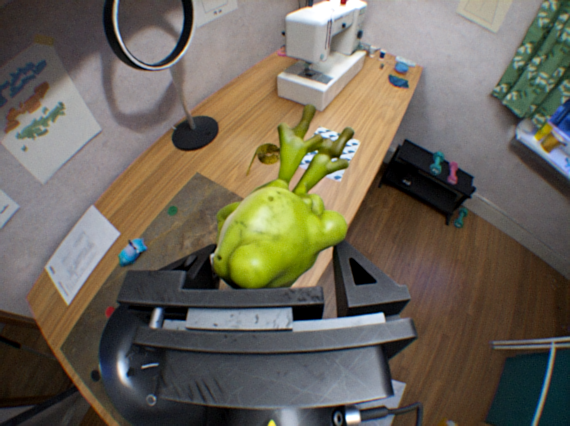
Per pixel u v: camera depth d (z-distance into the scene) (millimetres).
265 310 83
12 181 330
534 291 1096
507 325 1018
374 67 886
